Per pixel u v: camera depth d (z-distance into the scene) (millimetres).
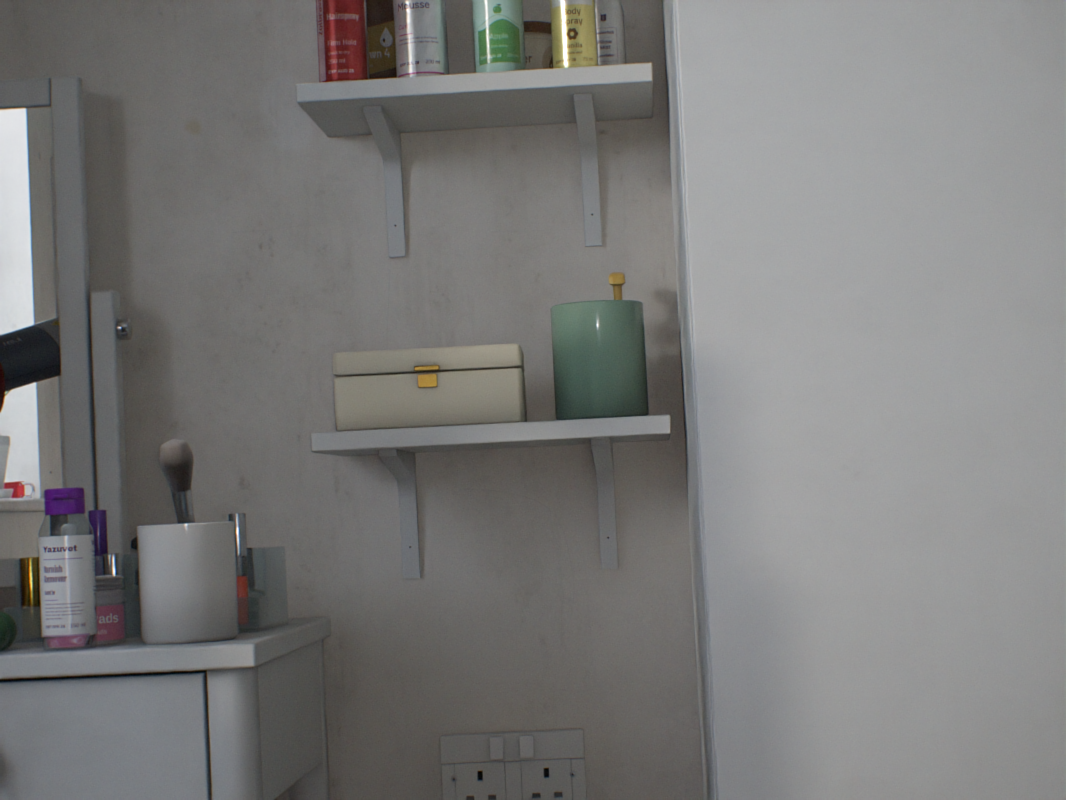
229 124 2259
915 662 1620
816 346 1635
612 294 2227
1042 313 1627
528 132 2240
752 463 1634
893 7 1644
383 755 2218
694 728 2201
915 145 1638
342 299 2243
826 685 1623
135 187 2261
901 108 1640
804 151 1643
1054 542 1618
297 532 2234
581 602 2214
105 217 2261
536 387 2227
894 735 1618
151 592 1844
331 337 2242
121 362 2206
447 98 2070
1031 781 1611
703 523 1635
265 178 2254
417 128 2224
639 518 2215
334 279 2244
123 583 2001
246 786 1796
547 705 2211
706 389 1638
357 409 2048
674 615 2208
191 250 2255
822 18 1647
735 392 1637
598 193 2224
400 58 2075
